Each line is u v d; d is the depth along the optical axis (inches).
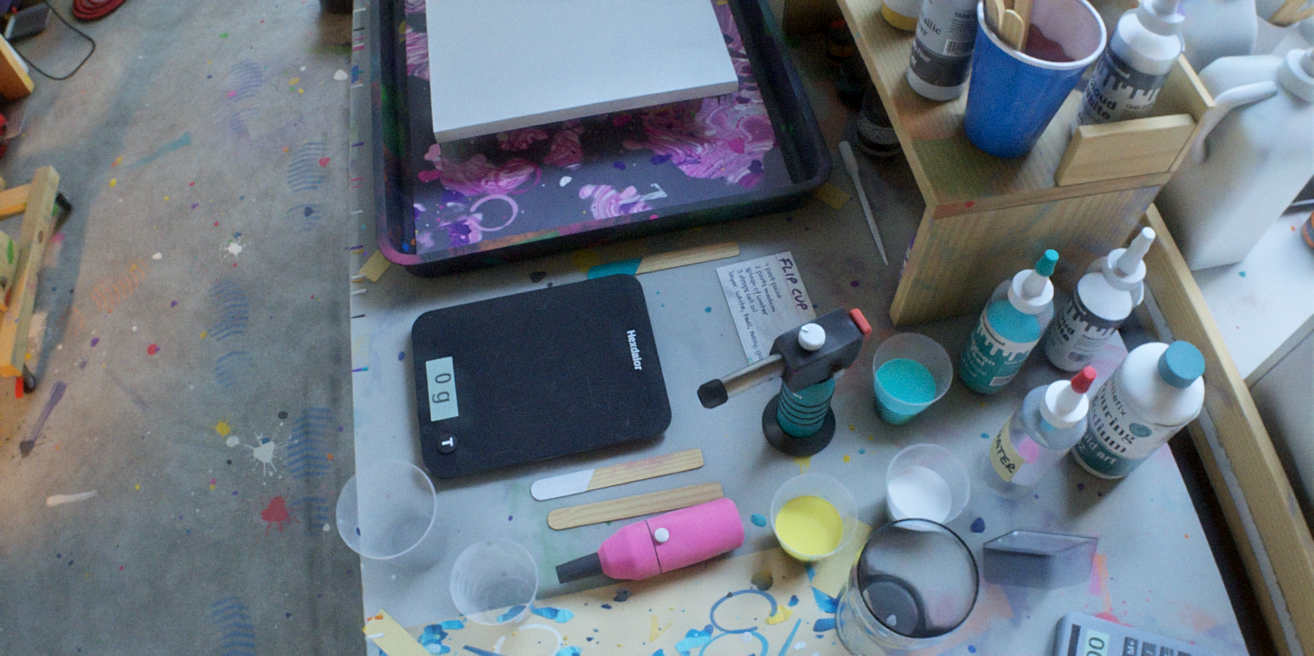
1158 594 28.41
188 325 72.86
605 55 35.63
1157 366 25.85
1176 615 28.05
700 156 36.85
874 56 29.62
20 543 63.51
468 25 36.64
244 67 87.40
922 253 28.97
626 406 31.09
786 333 26.16
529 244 33.52
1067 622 27.28
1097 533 29.48
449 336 32.43
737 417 31.65
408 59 39.81
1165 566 28.86
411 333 32.53
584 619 28.37
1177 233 32.80
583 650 27.91
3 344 66.69
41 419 68.70
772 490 30.38
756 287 34.07
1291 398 27.63
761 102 38.26
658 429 30.69
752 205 34.49
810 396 27.78
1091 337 29.99
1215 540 32.30
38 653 59.42
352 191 36.53
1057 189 27.10
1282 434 28.35
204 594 62.08
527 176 36.44
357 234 35.49
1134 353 26.92
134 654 59.79
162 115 84.63
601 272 34.40
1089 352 30.87
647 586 28.87
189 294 74.34
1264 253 33.98
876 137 36.03
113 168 81.51
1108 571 28.85
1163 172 27.39
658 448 31.12
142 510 65.07
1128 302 29.46
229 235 77.23
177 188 79.99
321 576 62.89
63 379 70.49
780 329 33.21
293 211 78.32
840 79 38.17
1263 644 29.73
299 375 70.55
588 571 27.98
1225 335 32.18
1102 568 28.89
